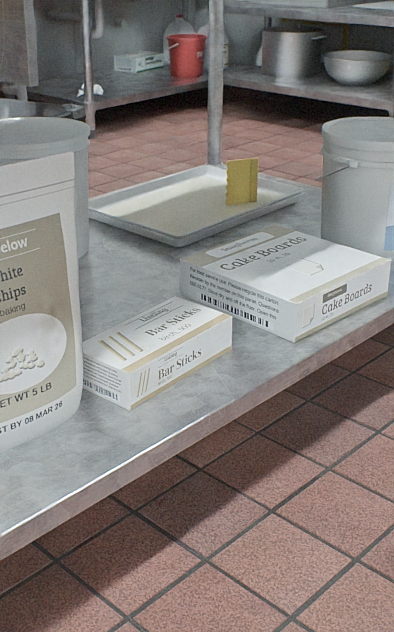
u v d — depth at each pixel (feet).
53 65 13.819
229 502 4.434
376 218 5.365
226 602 3.783
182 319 4.233
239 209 6.353
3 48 2.874
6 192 3.306
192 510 4.378
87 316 4.736
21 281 3.352
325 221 5.650
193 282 4.874
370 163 5.205
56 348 3.532
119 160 10.866
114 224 6.091
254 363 4.206
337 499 4.445
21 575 3.959
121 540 4.173
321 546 4.113
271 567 3.984
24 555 4.084
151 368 3.853
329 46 13.910
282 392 5.462
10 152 5.071
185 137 11.979
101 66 14.551
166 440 3.602
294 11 11.495
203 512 4.362
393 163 5.181
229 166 6.319
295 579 3.909
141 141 11.793
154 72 14.030
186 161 10.774
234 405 3.902
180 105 14.083
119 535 4.207
